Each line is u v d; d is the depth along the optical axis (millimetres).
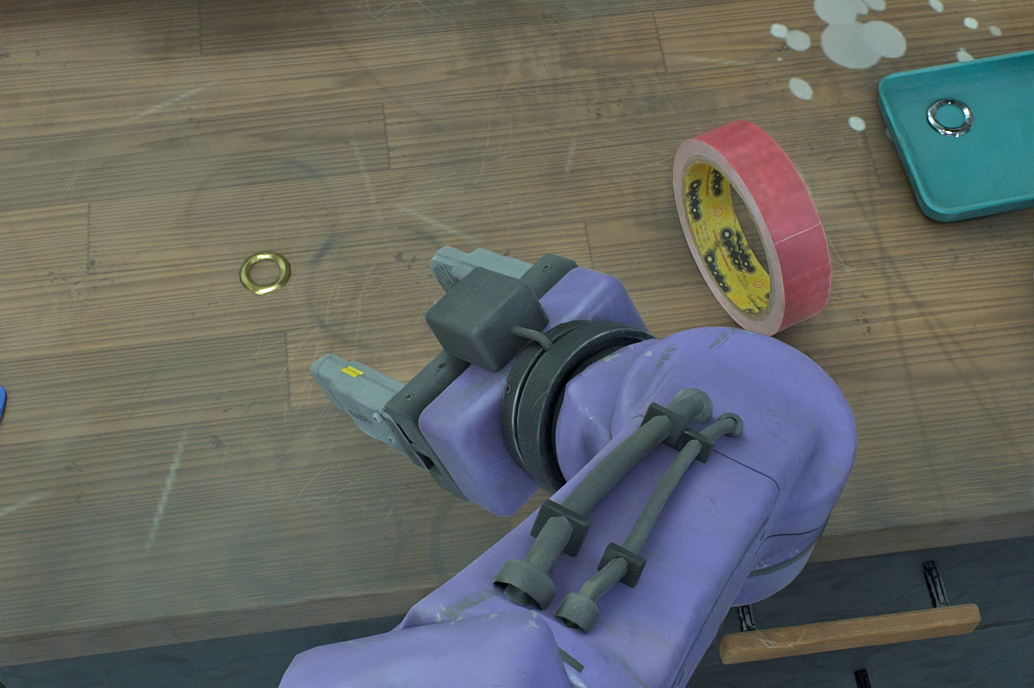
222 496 706
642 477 395
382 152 808
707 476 411
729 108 823
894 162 804
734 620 836
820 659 924
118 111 822
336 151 808
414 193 794
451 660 273
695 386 471
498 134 814
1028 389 735
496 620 279
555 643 278
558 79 833
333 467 714
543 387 528
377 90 829
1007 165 798
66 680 774
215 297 762
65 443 721
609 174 800
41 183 798
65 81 832
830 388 494
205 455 717
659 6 860
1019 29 851
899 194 794
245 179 799
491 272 574
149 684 797
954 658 961
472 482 559
